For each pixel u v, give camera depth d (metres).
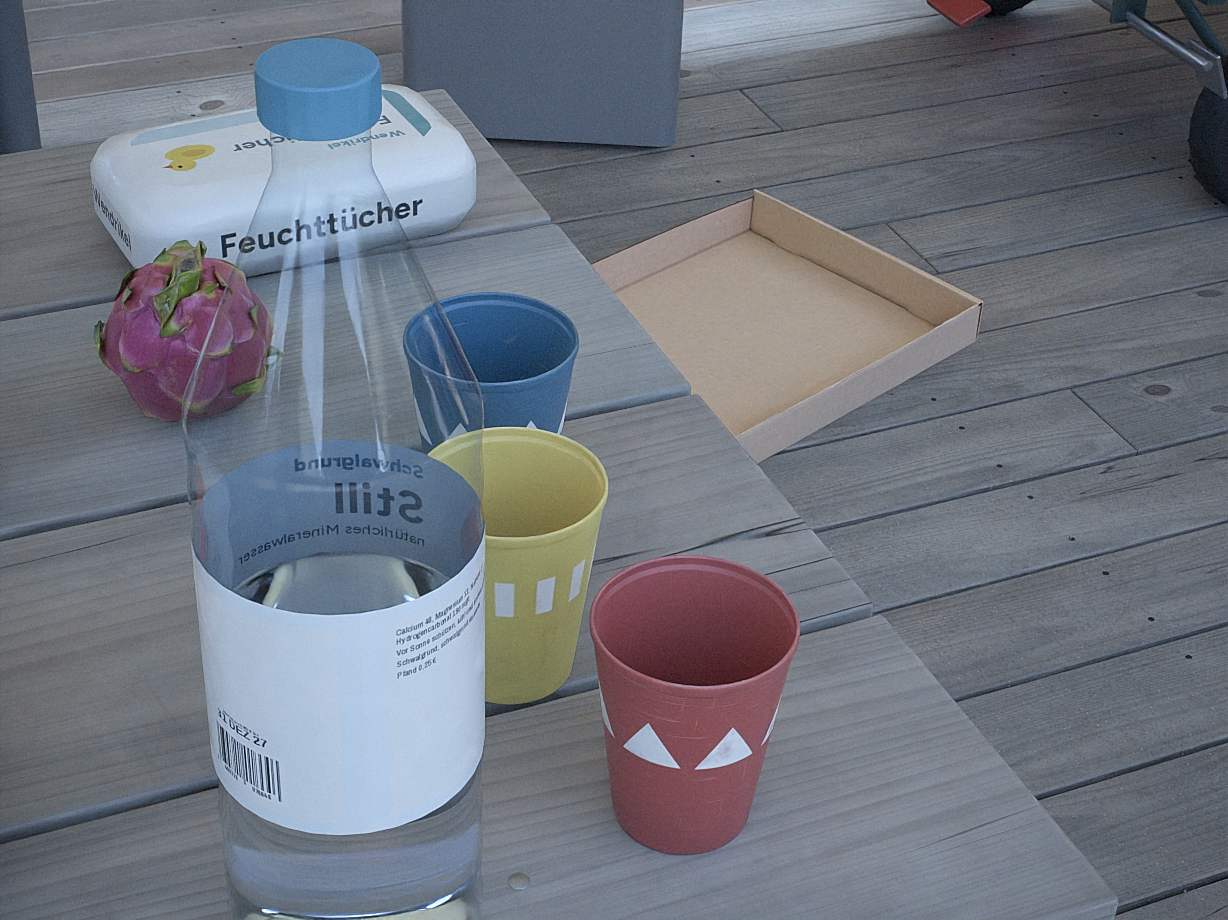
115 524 0.931
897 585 2.134
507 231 1.168
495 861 0.775
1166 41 2.663
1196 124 2.709
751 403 2.389
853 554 2.173
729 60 3.147
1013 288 2.628
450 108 1.281
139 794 0.797
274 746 0.645
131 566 0.908
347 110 0.554
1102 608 2.115
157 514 0.938
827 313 2.555
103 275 1.105
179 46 3.116
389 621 0.617
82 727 0.825
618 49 2.794
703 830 0.770
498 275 1.120
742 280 2.612
